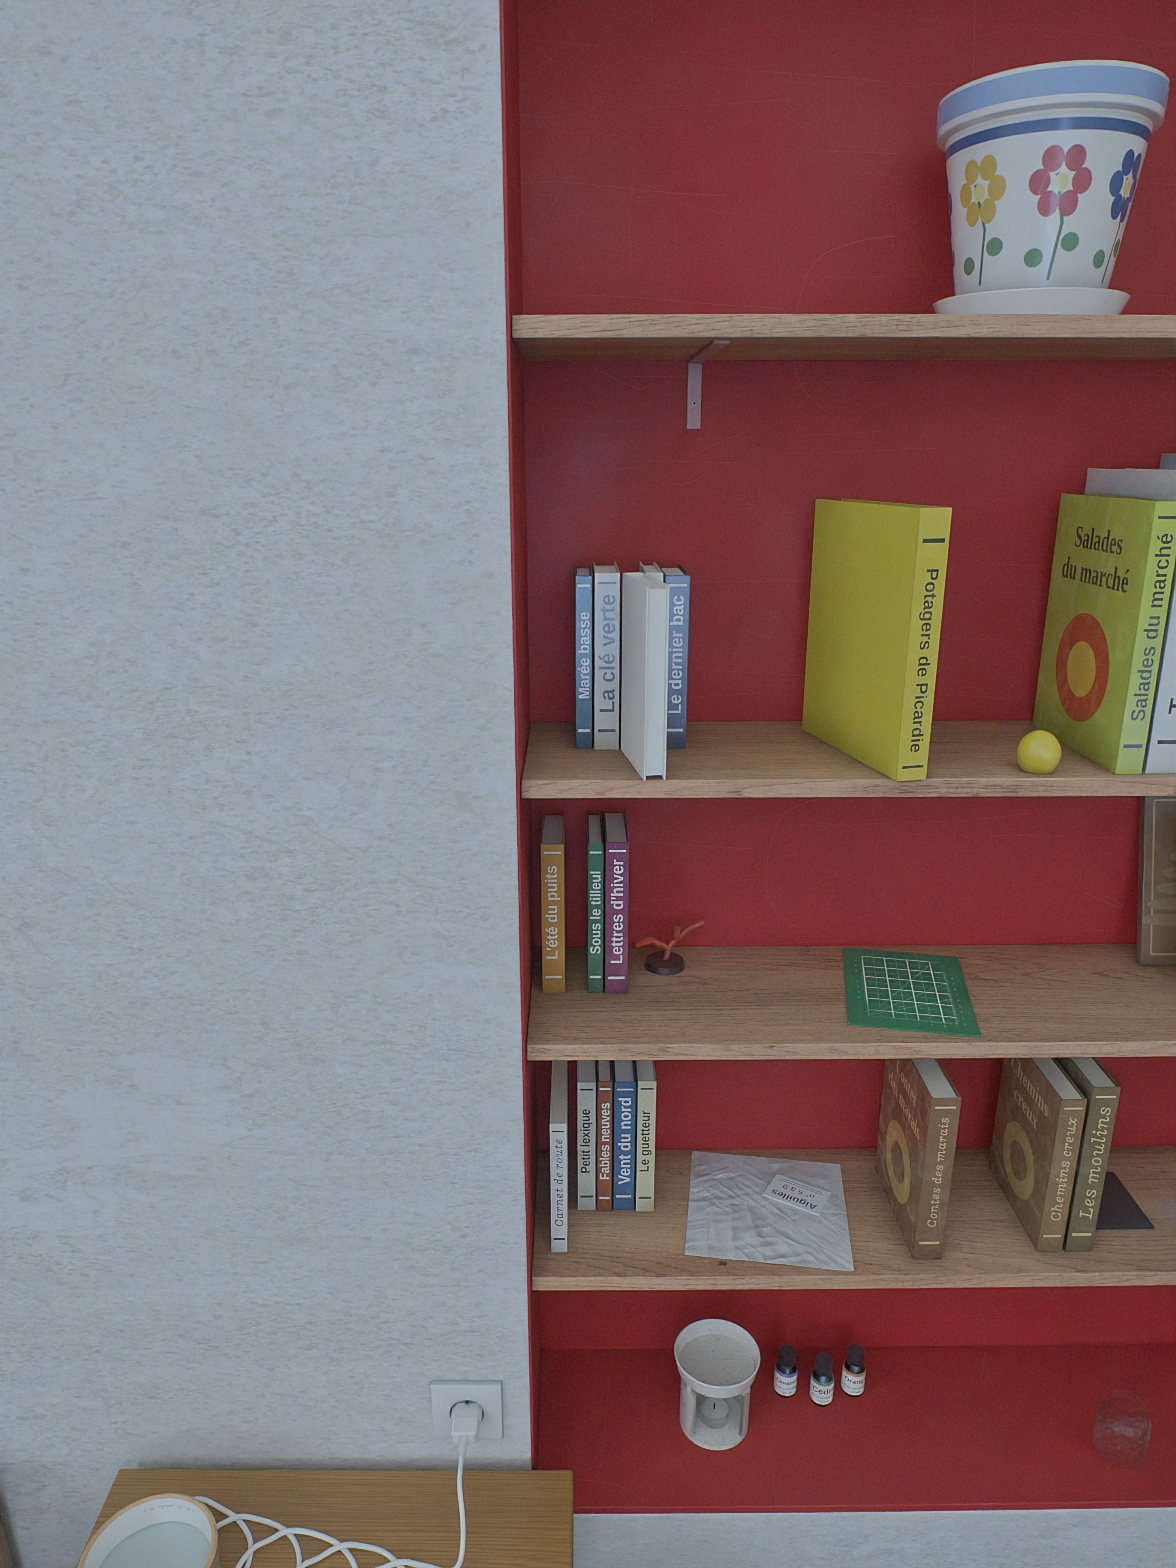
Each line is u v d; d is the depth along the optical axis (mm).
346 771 964
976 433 1100
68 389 866
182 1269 1131
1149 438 1101
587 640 1049
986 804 1222
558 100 1010
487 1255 1125
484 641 928
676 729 1076
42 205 825
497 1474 1182
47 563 908
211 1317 1150
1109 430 1099
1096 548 1021
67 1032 1045
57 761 961
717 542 1134
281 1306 1146
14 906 1004
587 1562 1260
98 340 855
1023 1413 1352
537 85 1006
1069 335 865
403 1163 1090
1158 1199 1260
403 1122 1075
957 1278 1149
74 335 854
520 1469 1215
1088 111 833
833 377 1084
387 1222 1112
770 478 1114
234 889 999
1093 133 839
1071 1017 1108
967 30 991
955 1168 1320
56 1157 1089
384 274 841
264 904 1003
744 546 1135
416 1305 1145
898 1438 1320
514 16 931
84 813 976
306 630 926
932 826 1230
